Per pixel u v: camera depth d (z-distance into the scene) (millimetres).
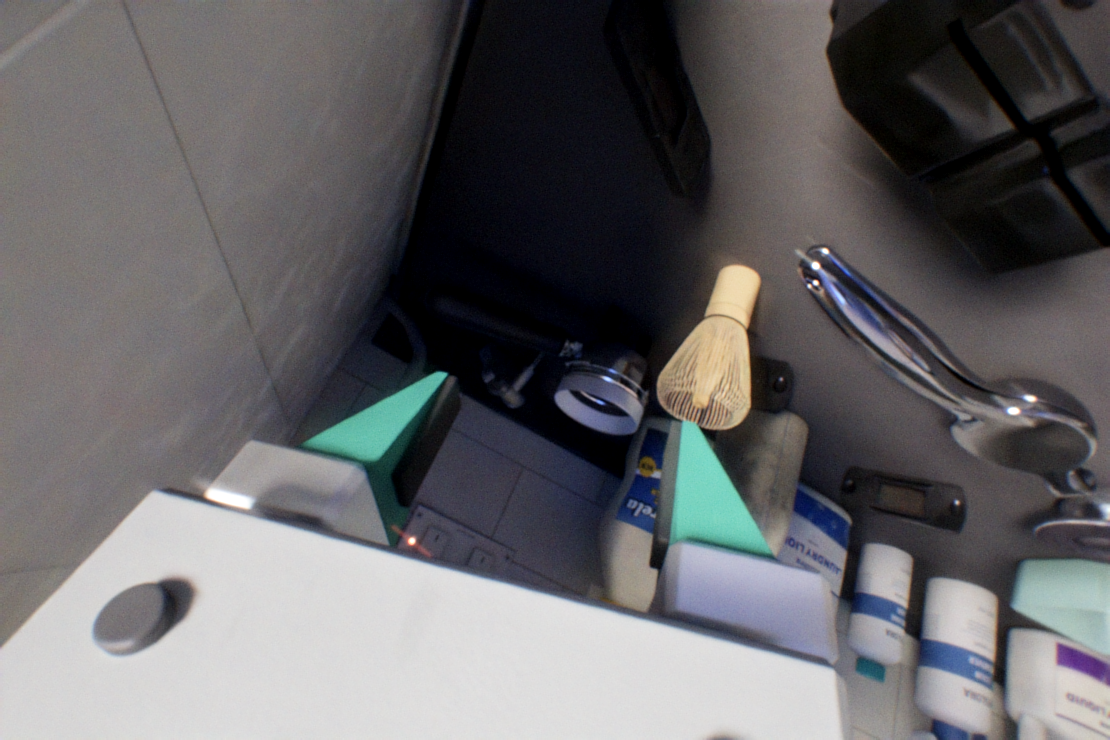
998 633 803
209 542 56
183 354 194
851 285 315
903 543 660
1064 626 567
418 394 101
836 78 159
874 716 723
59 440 150
